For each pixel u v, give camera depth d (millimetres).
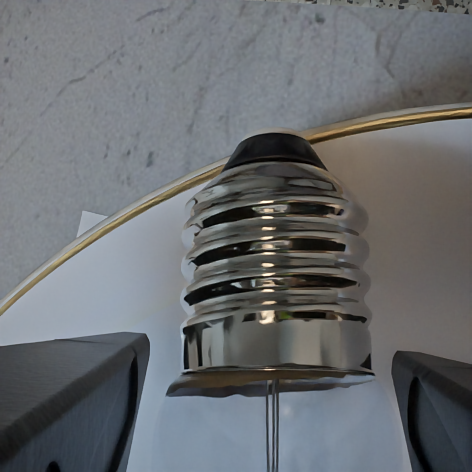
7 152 191
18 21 201
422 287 99
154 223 102
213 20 172
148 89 175
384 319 104
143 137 173
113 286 107
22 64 196
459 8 1027
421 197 92
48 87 190
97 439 58
